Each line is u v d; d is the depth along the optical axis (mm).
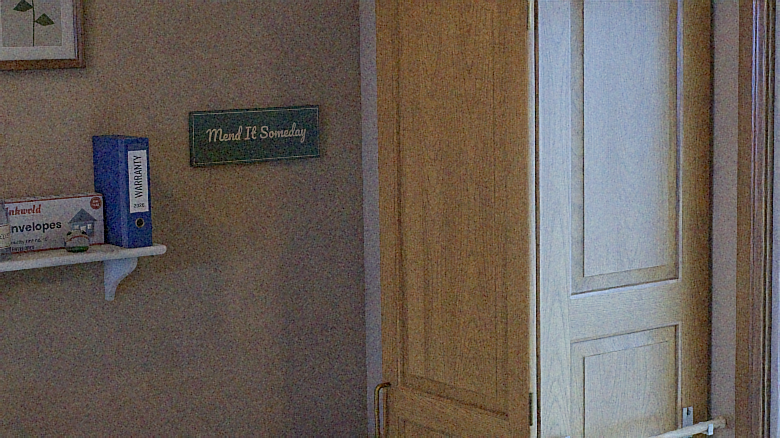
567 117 2747
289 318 3856
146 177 3398
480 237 2831
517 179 2732
